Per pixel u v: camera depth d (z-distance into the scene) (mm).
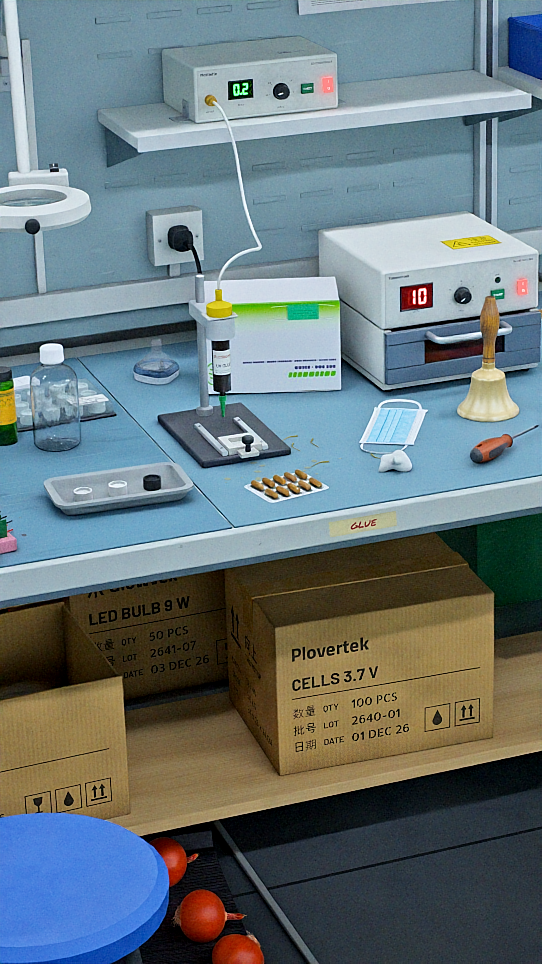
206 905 3201
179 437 2954
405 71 3356
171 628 3686
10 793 3140
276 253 3384
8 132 3176
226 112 3115
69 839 2603
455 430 2976
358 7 3294
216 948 3116
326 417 3035
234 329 2912
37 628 3372
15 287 3259
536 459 2873
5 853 2577
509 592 3993
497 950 3239
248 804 3254
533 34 3309
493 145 3427
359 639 3275
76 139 3214
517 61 3370
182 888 3371
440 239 3181
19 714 3103
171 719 3491
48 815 2657
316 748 3319
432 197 3443
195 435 2957
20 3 3119
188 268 3343
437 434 2965
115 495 2780
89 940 2420
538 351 3158
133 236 3295
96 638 3643
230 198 3328
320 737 3314
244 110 3123
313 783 3295
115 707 3158
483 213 3461
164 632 3684
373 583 3357
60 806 3178
